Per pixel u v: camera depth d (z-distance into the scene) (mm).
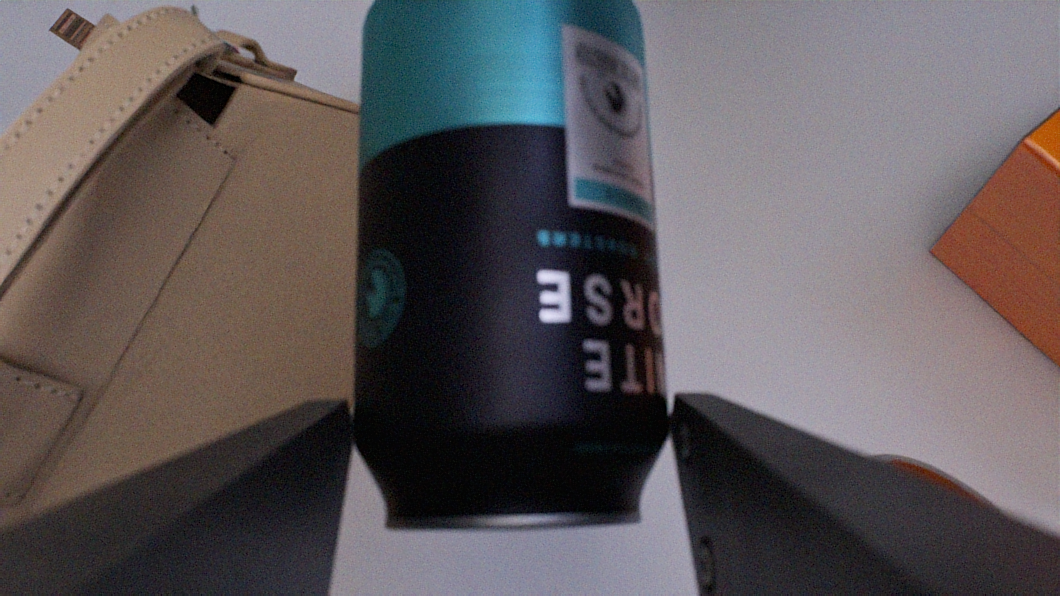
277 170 237
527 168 130
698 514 124
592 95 137
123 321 205
